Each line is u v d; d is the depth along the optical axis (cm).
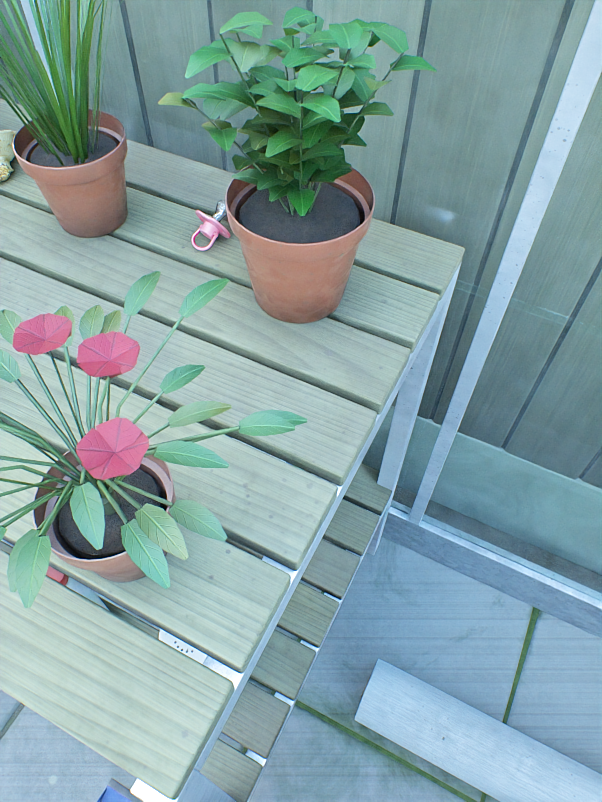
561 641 121.5
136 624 93.1
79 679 40.4
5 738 110.3
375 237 67.4
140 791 38.4
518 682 117.3
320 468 50.4
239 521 47.2
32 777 106.8
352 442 51.6
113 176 62.2
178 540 29.2
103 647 41.6
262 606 43.3
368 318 60.1
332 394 54.6
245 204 55.1
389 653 119.8
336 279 55.3
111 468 27.8
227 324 59.4
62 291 61.8
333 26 39.3
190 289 62.2
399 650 120.1
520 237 65.2
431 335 75.0
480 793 106.1
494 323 75.5
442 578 128.9
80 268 63.9
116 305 60.8
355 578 128.7
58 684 40.2
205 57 39.0
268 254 50.8
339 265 53.7
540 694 115.7
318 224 53.3
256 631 42.3
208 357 56.9
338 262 53.1
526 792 98.0
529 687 116.4
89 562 37.1
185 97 44.6
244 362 56.6
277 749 109.9
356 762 108.9
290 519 47.3
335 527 102.9
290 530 46.8
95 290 62.6
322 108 37.3
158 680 40.4
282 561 46.3
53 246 65.9
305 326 59.4
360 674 117.4
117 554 37.2
